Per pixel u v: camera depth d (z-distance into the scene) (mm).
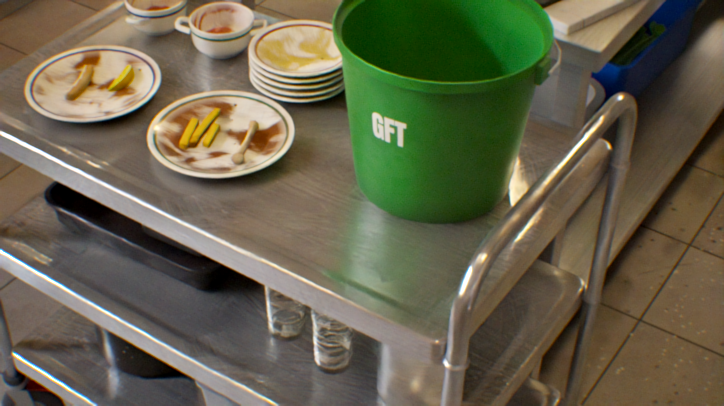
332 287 1433
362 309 1407
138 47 1873
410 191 1505
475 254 1311
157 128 1668
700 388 2348
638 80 2720
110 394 2010
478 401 1650
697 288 2585
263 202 1569
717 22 3089
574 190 1591
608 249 1775
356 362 1714
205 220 1528
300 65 1736
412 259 1485
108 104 1731
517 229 1341
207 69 1823
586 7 1736
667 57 2848
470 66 1632
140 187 1581
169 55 1854
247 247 1488
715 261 2657
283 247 1499
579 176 1615
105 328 1986
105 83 1775
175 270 1812
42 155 1640
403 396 1607
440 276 1461
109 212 1970
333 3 3554
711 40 3013
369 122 1466
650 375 2378
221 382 1688
